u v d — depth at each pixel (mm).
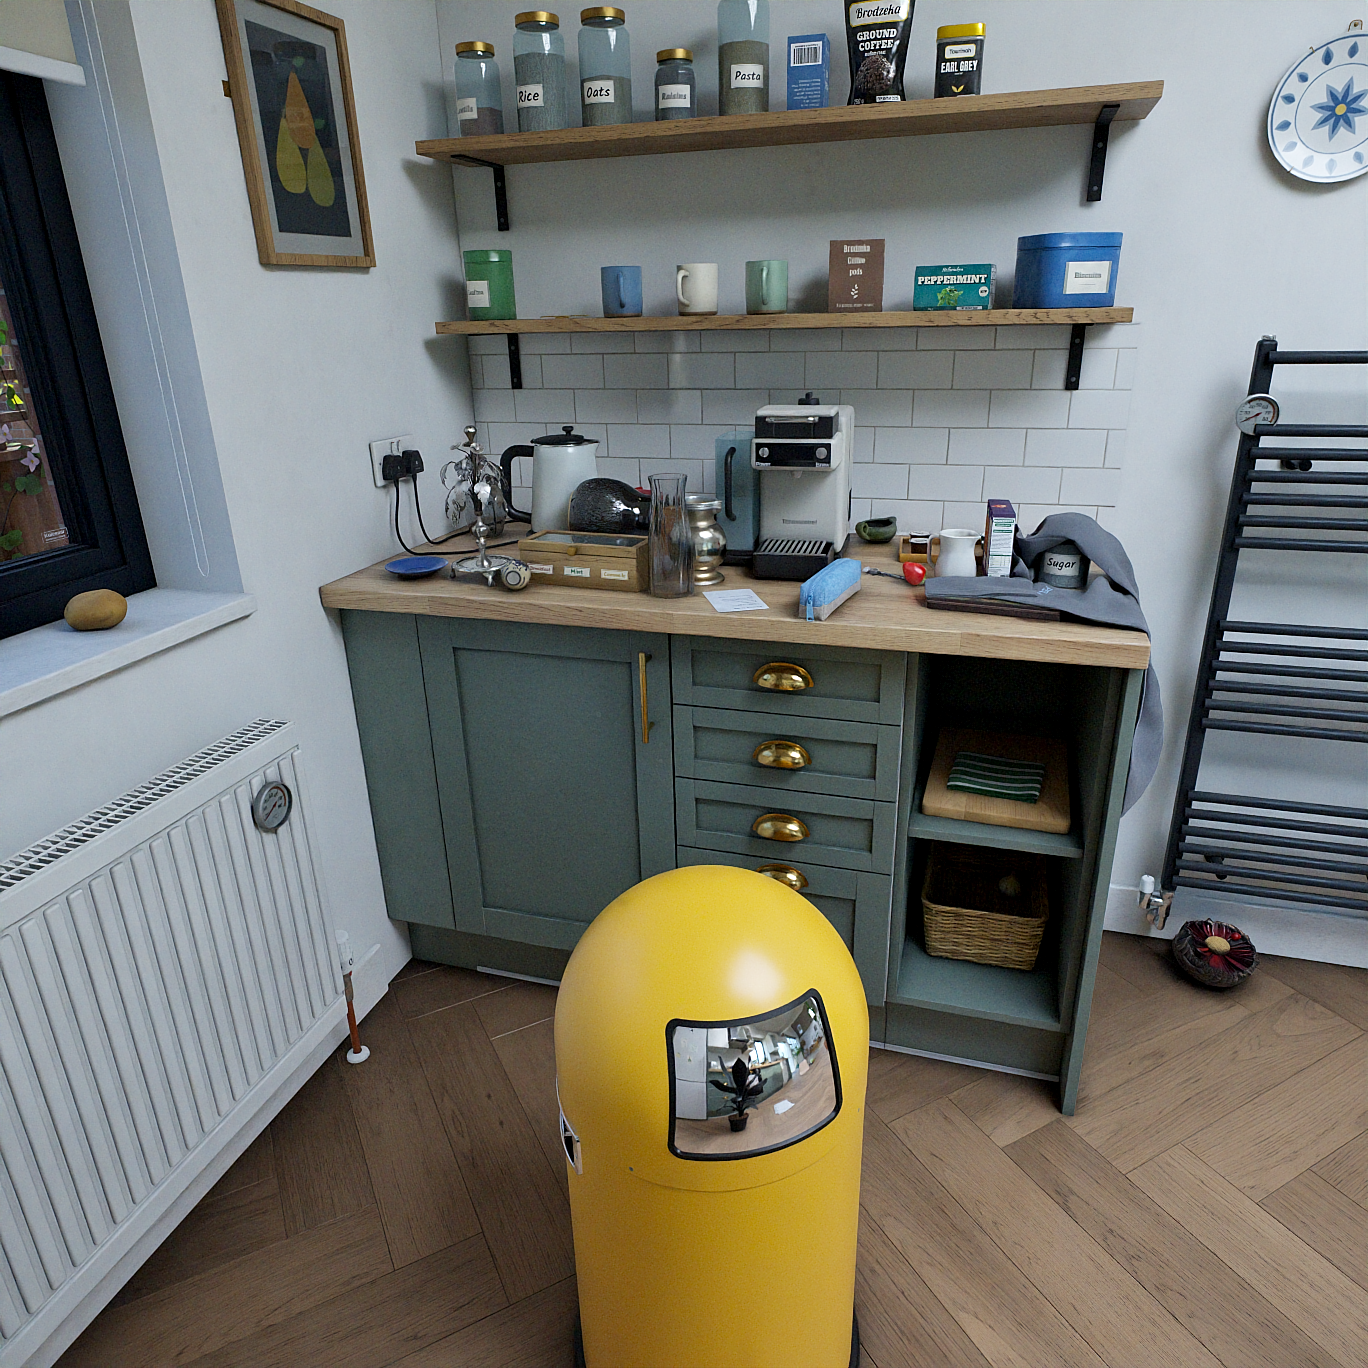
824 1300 1167
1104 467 1911
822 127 1698
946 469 2000
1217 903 2148
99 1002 1287
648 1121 1017
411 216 1971
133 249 1447
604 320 1889
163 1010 1390
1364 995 2024
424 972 2165
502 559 1834
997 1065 1846
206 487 1561
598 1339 1227
